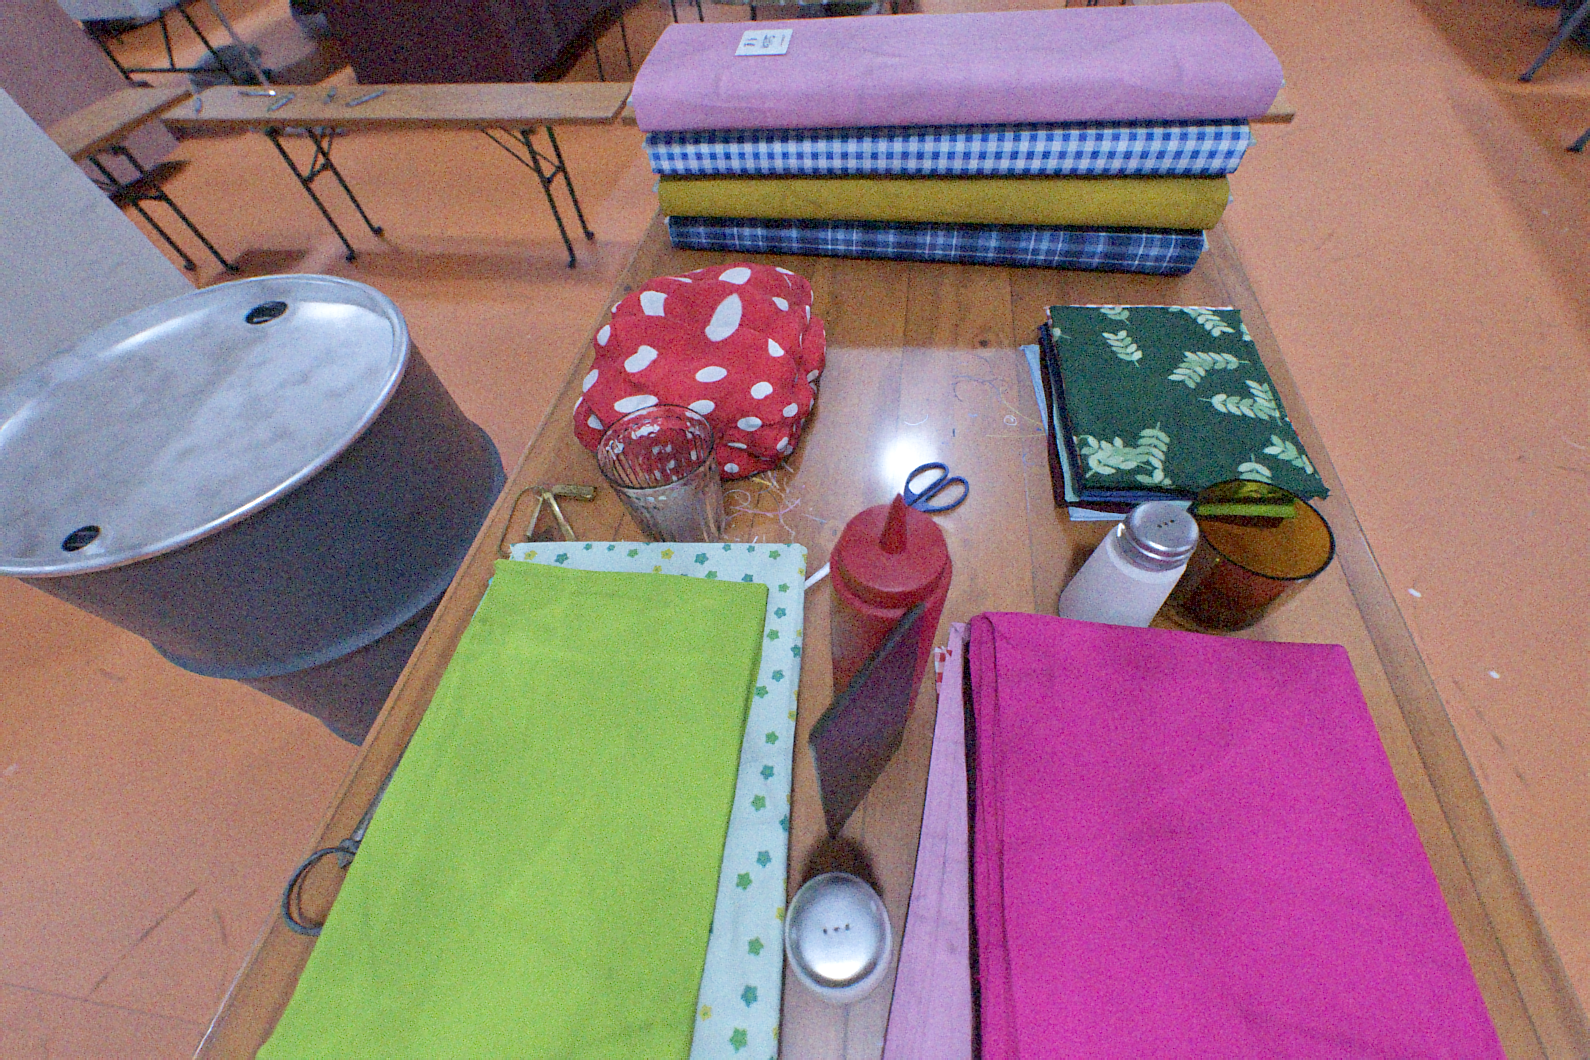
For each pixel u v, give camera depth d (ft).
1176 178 1.928
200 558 1.882
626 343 1.680
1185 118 1.782
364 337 2.416
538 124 5.726
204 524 1.808
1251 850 0.954
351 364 2.320
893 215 2.084
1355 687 1.092
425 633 1.467
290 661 2.349
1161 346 1.658
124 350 2.454
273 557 2.007
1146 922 0.907
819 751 0.726
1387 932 0.885
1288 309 5.902
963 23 1.978
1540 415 4.961
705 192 2.118
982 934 0.939
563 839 1.007
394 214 7.996
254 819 3.680
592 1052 0.850
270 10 13.963
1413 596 4.107
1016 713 1.103
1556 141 7.460
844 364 1.947
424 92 6.172
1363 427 4.989
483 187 8.302
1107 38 1.830
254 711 4.082
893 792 1.202
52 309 3.462
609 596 1.277
